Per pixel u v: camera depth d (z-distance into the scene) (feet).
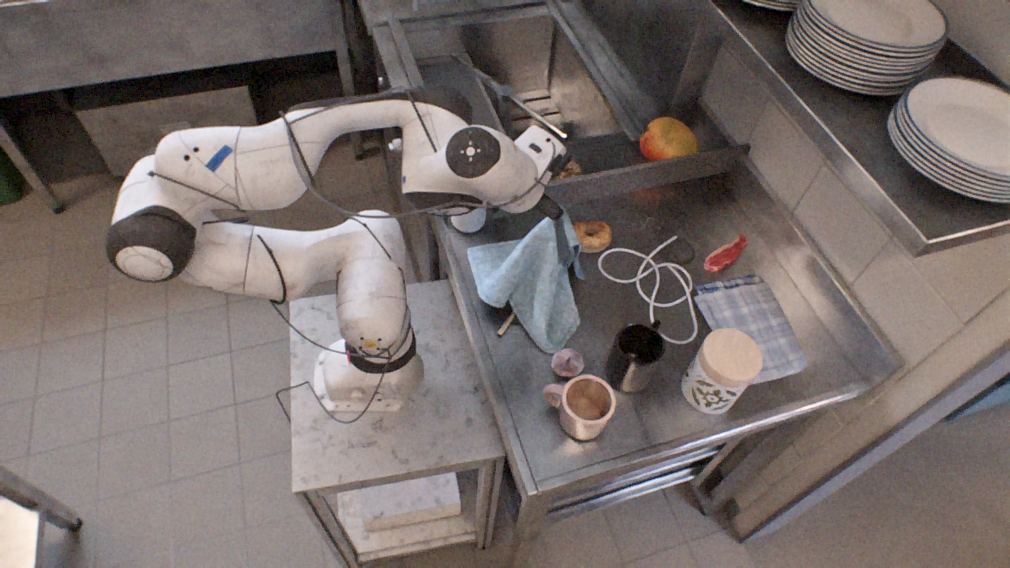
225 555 5.824
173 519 5.985
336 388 4.041
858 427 4.296
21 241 7.823
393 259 3.399
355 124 2.907
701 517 6.276
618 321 4.200
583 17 6.384
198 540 5.887
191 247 2.814
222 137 2.670
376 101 2.869
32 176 7.572
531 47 6.676
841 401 3.970
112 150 8.136
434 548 5.598
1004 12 2.808
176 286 7.556
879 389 4.015
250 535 5.941
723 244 4.653
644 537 6.132
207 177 2.641
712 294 4.324
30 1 6.011
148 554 5.789
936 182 2.523
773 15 3.199
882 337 3.843
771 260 4.588
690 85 5.031
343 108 2.835
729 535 6.185
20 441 6.339
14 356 6.891
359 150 8.837
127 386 6.761
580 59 5.969
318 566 5.816
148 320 7.260
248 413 6.660
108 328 7.165
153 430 6.490
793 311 4.327
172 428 6.515
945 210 2.430
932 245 2.355
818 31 2.700
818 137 2.735
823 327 4.262
